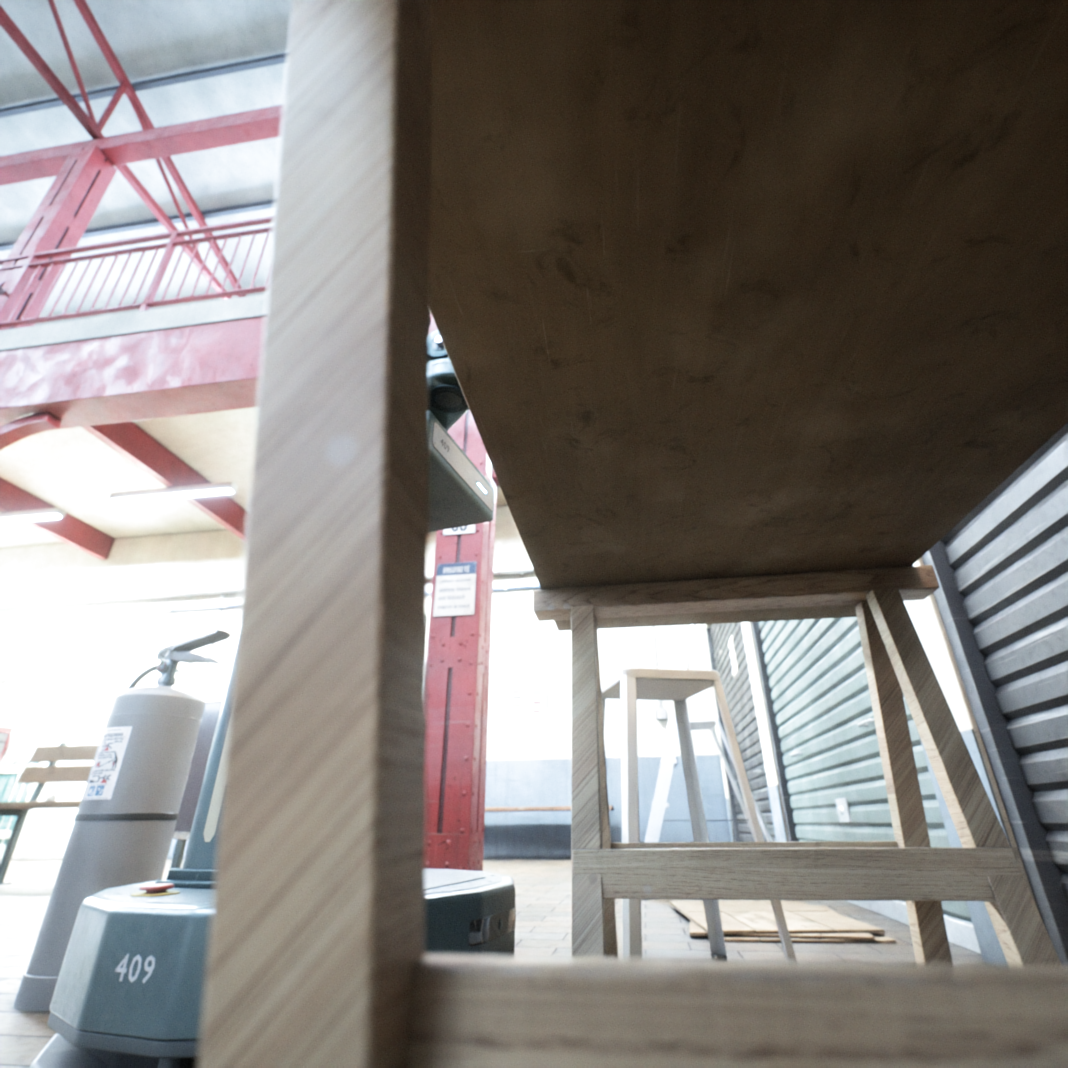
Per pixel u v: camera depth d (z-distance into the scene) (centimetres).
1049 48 35.2
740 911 207.7
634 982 15.3
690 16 33.7
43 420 473.9
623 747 136.2
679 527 92.4
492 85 36.8
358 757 15.0
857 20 33.9
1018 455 74.8
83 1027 53.8
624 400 64.4
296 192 19.9
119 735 135.7
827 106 38.0
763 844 105.2
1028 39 34.8
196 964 53.5
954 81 36.7
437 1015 15.6
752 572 109.4
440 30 34.2
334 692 15.5
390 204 19.3
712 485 80.9
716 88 37.0
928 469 77.6
